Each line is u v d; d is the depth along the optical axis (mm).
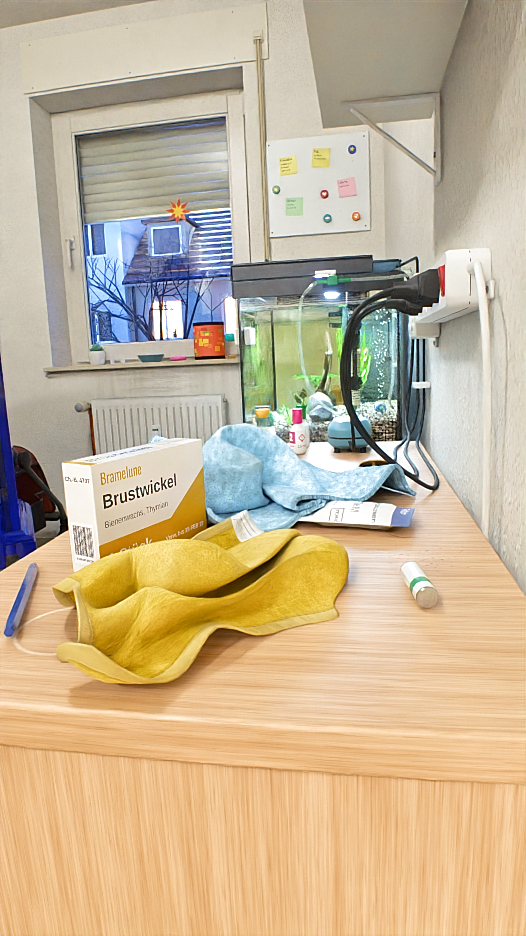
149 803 295
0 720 282
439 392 892
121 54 2483
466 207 640
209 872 297
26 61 2556
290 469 682
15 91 2601
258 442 692
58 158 2824
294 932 295
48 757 300
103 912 314
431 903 278
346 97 790
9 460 1394
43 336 2796
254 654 319
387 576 421
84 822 304
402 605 372
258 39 2371
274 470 695
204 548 377
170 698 280
